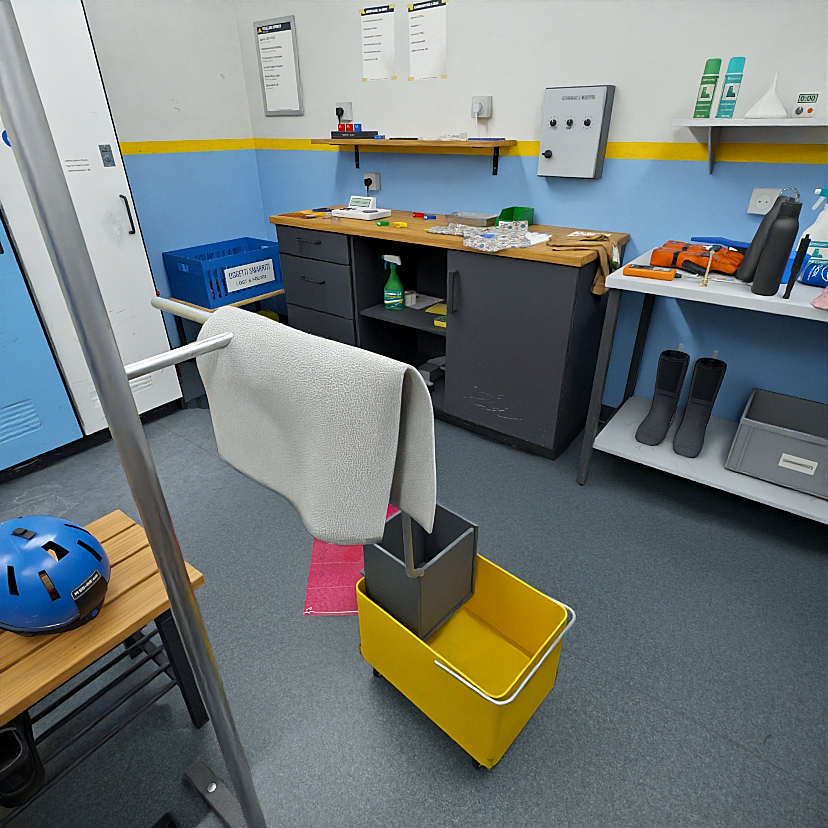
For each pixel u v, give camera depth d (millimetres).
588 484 2177
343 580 1726
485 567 1360
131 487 596
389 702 1362
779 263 1474
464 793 1175
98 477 2249
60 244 462
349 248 2491
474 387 2349
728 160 1901
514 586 1308
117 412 546
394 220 2550
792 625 1560
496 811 1144
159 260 3064
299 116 3023
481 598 1422
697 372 1945
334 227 2462
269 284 3216
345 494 603
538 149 2289
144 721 1323
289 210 3381
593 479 2208
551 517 1997
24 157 427
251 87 3157
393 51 2514
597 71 2038
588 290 2001
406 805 1155
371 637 1304
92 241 2178
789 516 1991
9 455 2159
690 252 1811
